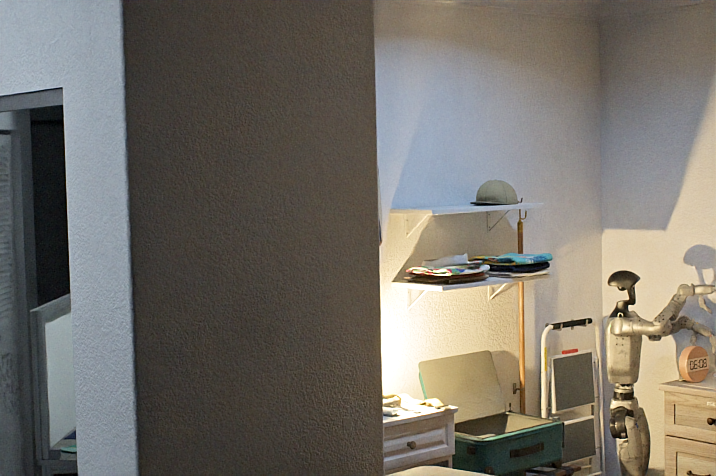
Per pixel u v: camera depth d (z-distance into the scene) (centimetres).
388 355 501.4
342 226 340.7
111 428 309.7
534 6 548.6
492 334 541.1
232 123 315.7
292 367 331.0
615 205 581.2
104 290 308.2
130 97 296.2
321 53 333.9
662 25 554.7
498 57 537.8
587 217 581.0
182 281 307.5
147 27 298.6
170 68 303.2
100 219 307.6
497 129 538.9
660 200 561.3
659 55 556.9
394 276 502.1
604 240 587.4
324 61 334.7
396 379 504.7
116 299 303.7
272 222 325.1
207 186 311.4
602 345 591.6
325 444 339.4
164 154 302.9
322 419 338.4
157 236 302.4
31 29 331.4
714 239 540.4
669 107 554.5
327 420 339.5
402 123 502.2
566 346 574.2
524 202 551.9
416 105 506.9
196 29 307.7
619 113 576.2
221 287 315.2
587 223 581.2
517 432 490.9
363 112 344.3
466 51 524.8
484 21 531.4
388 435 449.5
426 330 514.9
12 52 341.3
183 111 306.0
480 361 529.7
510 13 541.9
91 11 305.0
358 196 344.2
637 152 569.6
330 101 336.5
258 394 323.9
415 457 458.7
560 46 564.4
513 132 545.6
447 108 518.6
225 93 314.0
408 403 480.6
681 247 554.0
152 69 299.9
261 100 321.4
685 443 503.5
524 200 551.8
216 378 315.1
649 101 562.7
